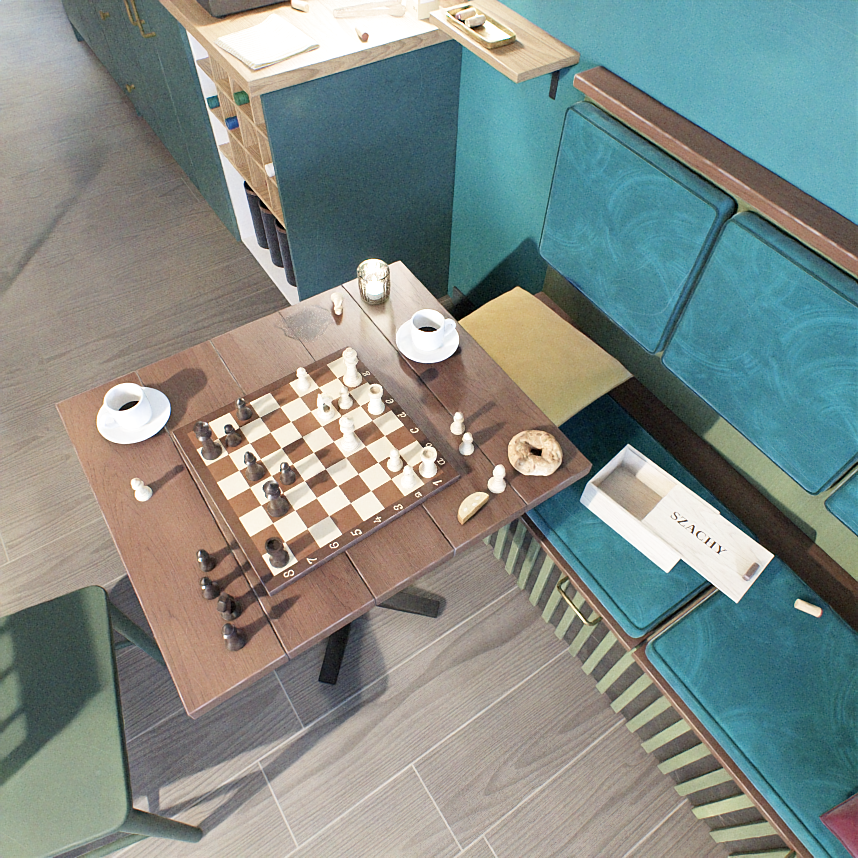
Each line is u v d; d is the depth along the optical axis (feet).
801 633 3.964
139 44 7.345
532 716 5.056
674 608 4.048
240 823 4.593
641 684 4.297
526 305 5.005
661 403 5.199
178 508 3.291
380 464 3.415
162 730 4.924
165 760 4.809
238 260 8.007
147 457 3.461
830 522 4.335
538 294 5.890
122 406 3.566
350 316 4.111
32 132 9.465
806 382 3.763
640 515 4.379
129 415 3.406
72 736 3.535
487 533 3.315
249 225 7.581
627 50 4.138
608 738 4.981
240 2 5.110
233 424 3.537
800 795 3.458
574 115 4.361
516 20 4.725
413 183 6.227
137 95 8.790
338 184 5.736
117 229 8.276
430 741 4.932
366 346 3.967
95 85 10.270
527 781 4.796
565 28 4.477
